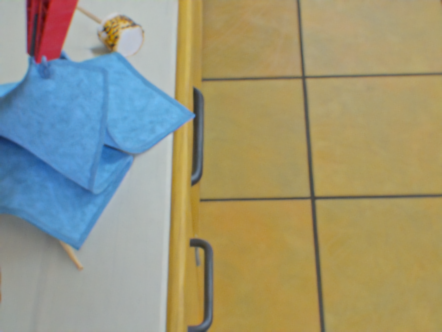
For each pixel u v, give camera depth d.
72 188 0.733
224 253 1.801
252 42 2.139
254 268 1.779
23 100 0.681
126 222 0.725
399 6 2.197
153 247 0.710
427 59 2.093
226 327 1.705
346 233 1.821
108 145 0.771
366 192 1.879
